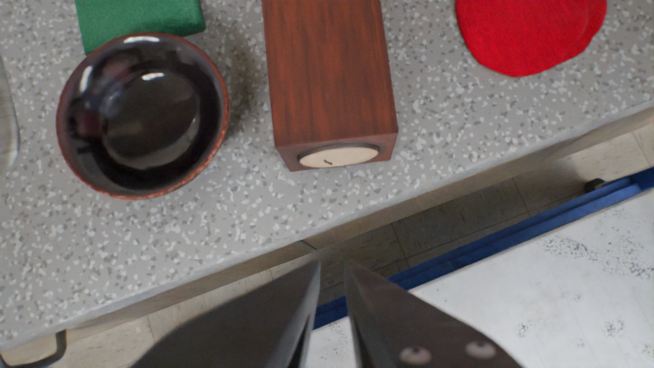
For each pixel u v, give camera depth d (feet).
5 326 0.869
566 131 0.880
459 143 0.885
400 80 0.914
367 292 0.367
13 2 0.996
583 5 0.907
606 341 1.185
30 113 0.946
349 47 0.739
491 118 0.890
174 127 0.897
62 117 0.834
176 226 0.886
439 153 0.883
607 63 0.897
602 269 1.217
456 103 0.899
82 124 0.852
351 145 0.741
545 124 0.882
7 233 0.902
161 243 0.881
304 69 0.736
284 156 0.775
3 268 0.890
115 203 0.901
